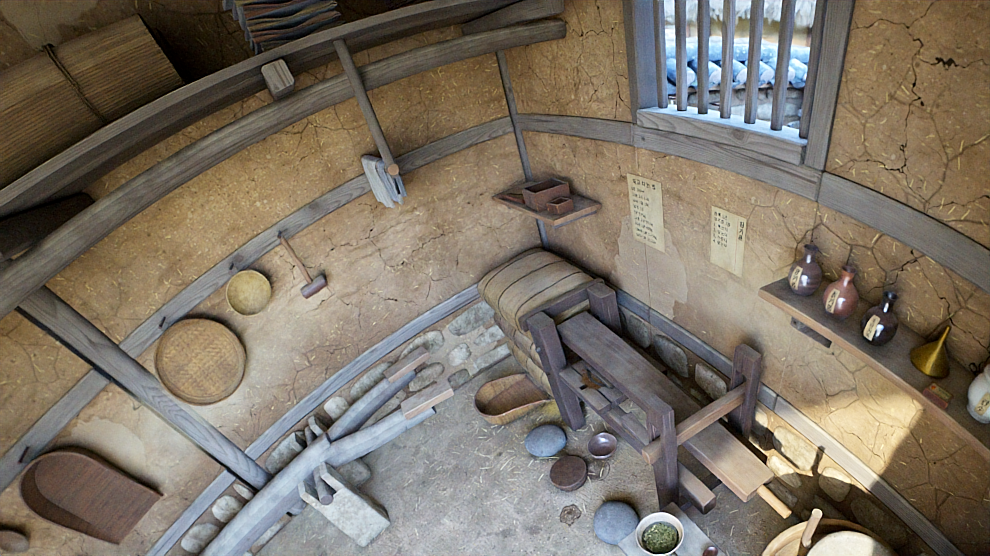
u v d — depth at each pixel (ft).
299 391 5.330
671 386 5.266
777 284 3.243
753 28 1.891
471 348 7.493
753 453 5.287
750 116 2.617
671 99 5.626
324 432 5.338
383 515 6.403
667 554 4.416
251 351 4.212
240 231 3.001
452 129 4.050
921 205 2.216
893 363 2.827
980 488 3.504
